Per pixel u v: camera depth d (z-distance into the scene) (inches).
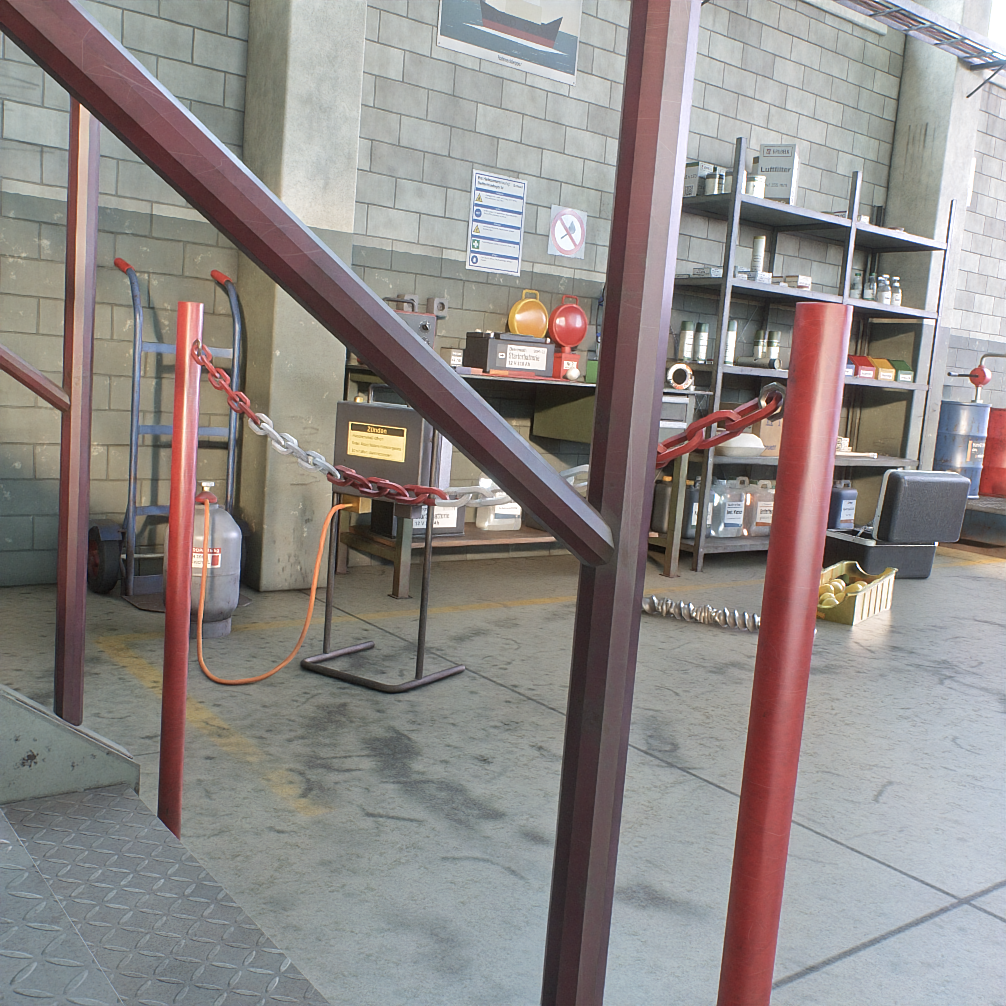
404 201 174.82
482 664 127.01
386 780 89.88
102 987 32.06
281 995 45.60
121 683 109.49
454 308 183.78
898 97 248.74
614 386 25.37
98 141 60.53
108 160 146.37
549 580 181.06
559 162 192.59
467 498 42.91
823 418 29.12
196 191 18.71
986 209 277.85
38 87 139.81
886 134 248.12
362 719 104.47
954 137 240.85
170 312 154.58
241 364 158.53
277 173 148.10
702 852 80.95
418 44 172.07
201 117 153.06
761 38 218.75
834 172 238.97
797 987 63.68
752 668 134.97
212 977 46.49
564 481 24.81
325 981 60.46
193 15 150.26
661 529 212.83
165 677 68.38
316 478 157.31
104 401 150.87
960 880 79.71
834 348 28.88
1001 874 81.29
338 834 79.07
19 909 35.99
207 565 126.48
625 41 197.53
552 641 140.43
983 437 262.65
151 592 148.02
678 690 122.79
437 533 170.33
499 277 188.46
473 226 183.43
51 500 148.57
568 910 27.04
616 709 26.36
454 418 22.51
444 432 22.92
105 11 143.30
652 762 99.09
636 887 74.55
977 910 75.20
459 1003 59.40
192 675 113.98
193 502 67.39
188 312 65.30
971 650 154.46
